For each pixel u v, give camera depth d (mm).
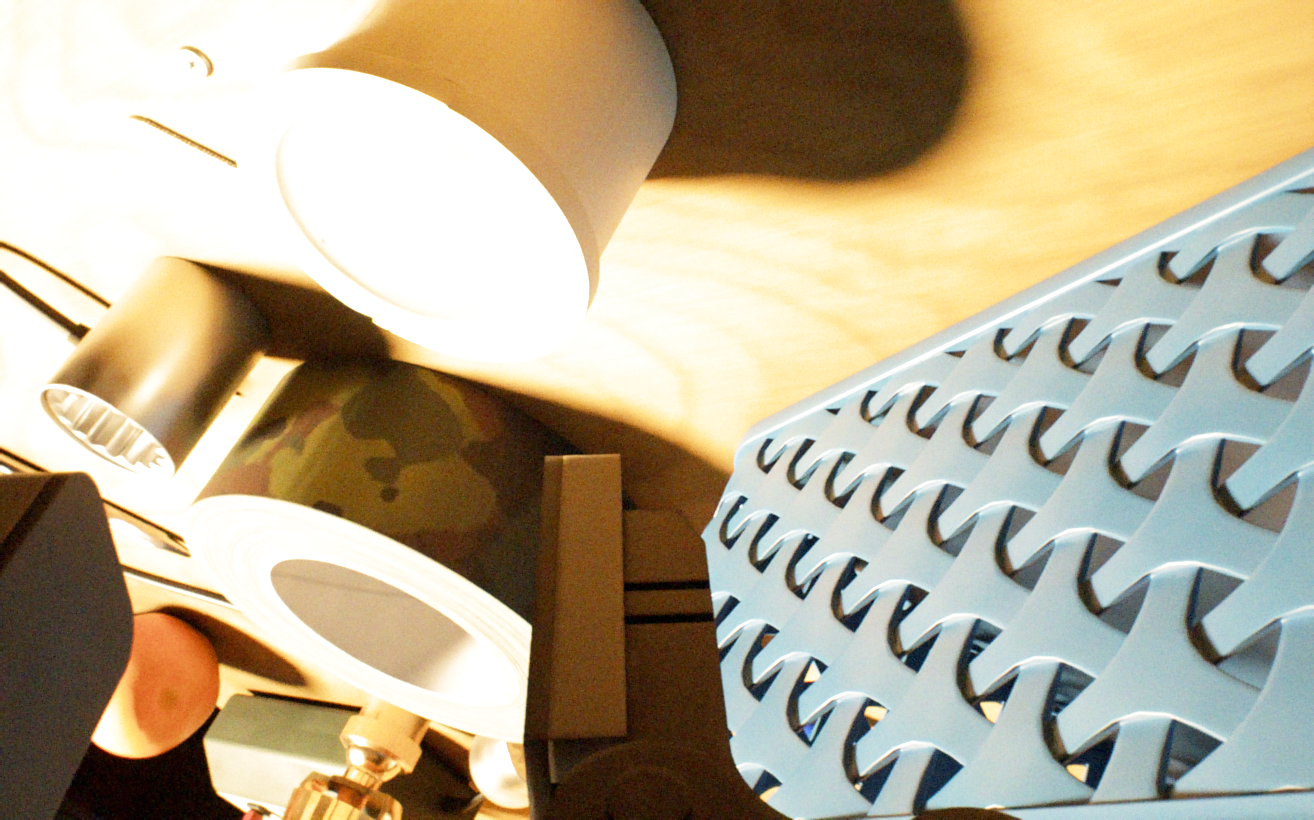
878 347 253
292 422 326
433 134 237
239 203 299
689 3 202
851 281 240
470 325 218
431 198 233
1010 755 147
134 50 267
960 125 201
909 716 169
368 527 299
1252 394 156
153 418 309
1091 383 187
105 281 357
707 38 207
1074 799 136
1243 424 154
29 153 316
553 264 192
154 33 260
